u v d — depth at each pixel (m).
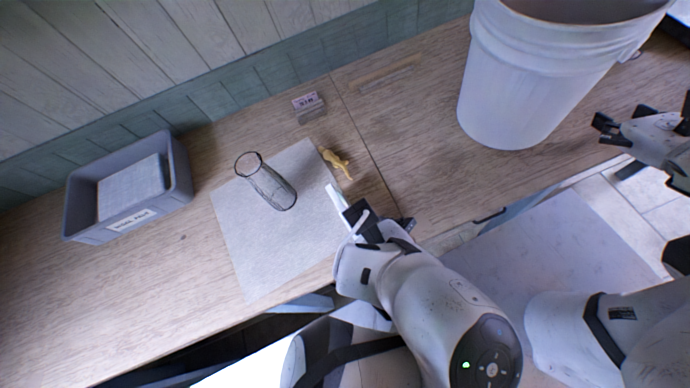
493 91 0.576
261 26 0.752
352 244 0.326
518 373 0.196
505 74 0.524
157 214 0.795
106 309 0.716
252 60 0.817
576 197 0.613
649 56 0.764
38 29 0.586
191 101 0.862
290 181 0.786
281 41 0.805
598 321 0.344
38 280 0.792
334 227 0.703
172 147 0.827
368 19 0.852
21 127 0.738
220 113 0.940
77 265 0.791
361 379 0.212
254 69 0.852
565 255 0.567
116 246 0.796
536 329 0.496
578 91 0.520
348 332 0.240
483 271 0.581
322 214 0.724
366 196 0.728
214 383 0.577
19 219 0.910
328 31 0.829
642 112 0.511
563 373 0.480
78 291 0.754
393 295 0.274
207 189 0.828
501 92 0.563
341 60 0.941
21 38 0.587
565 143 0.696
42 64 0.640
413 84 0.867
